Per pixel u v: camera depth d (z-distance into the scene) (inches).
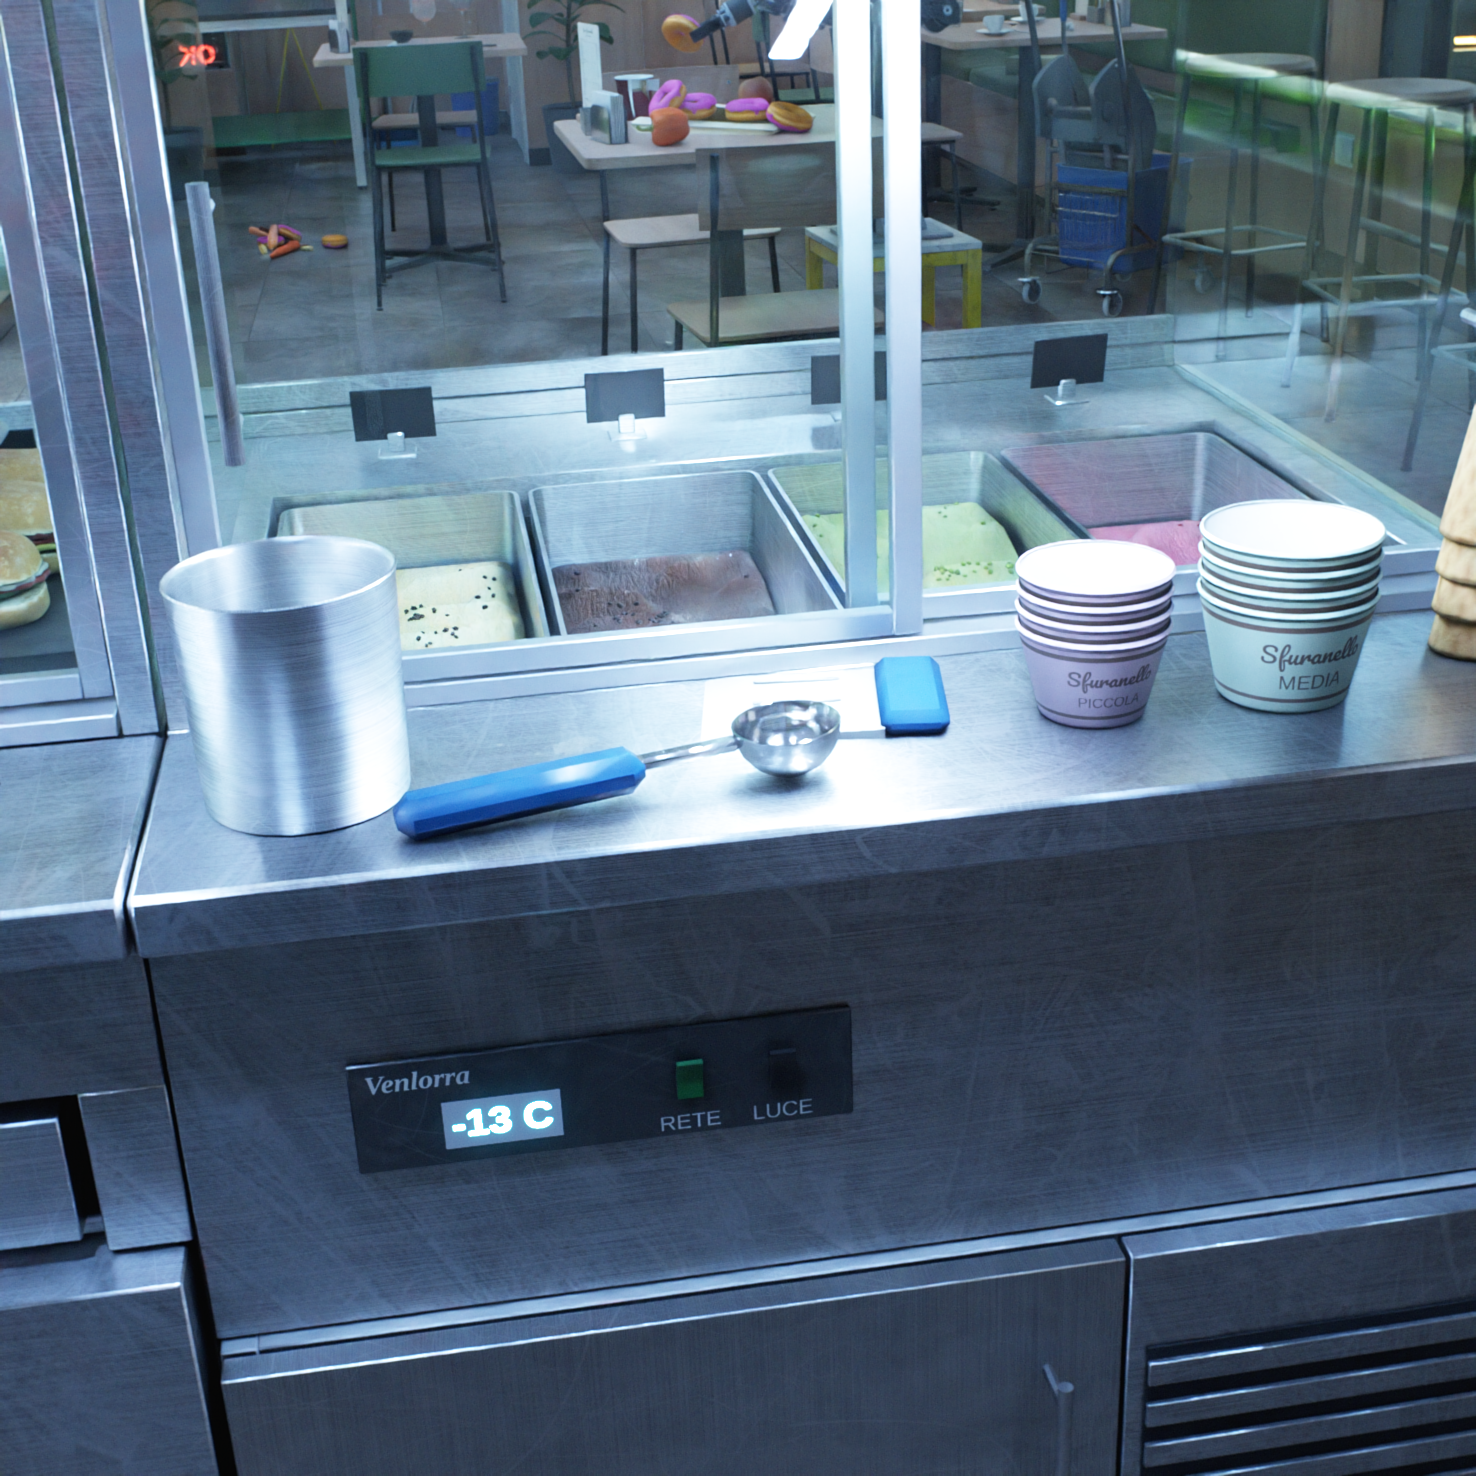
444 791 35.70
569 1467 40.39
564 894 35.44
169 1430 38.51
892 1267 40.73
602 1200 39.37
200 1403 38.38
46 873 35.24
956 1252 40.90
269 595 38.24
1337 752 37.70
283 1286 38.97
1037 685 39.37
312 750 35.52
